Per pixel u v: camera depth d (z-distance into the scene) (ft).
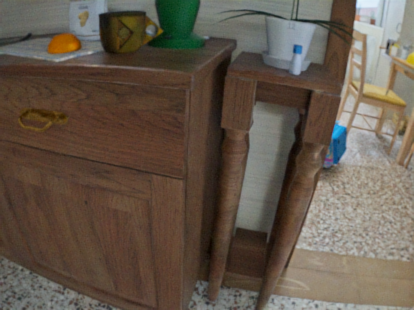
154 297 2.382
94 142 1.681
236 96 1.967
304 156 2.097
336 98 1.793
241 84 1.919
